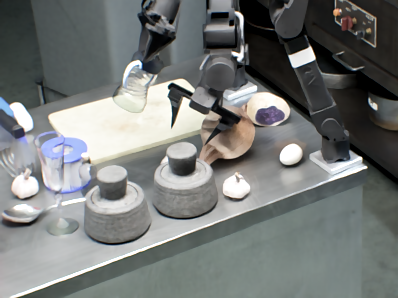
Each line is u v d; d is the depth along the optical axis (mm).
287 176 2622
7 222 2516
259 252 2604
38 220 2518
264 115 2787
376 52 3753
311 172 2632
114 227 2412
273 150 2716
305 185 2589
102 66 4183
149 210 2533
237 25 2500
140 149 2733
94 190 2468
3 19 5489
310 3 4022
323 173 2627
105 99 2920
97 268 2376
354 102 4323
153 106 2881
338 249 2731
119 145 2735
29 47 5232
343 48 3907
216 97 2492
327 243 2703
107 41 4103
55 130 2832
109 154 2704
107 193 2413
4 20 5480
